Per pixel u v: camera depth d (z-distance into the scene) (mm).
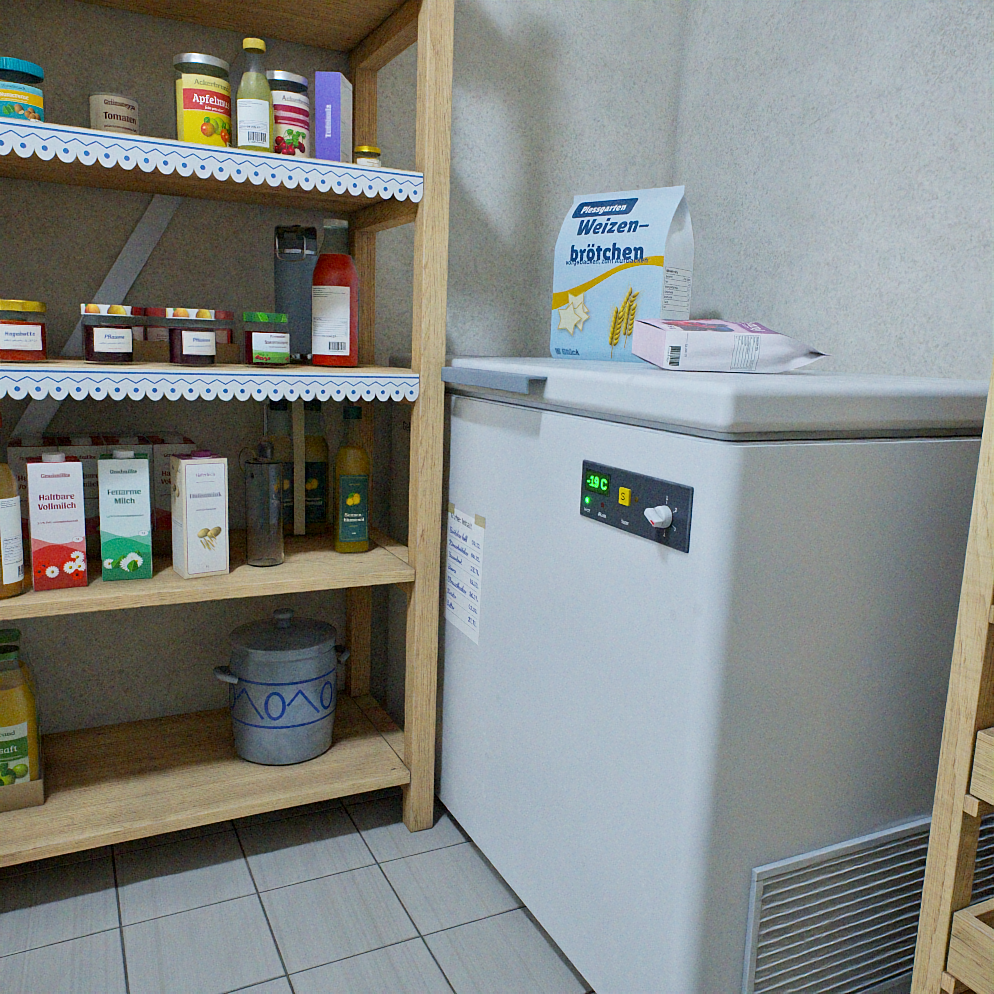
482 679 1477
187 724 1768
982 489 958
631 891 1108
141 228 1629
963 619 985
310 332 1655
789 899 1067
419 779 1614
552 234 2007
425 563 1543
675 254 1715
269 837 1599
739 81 1910
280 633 1618
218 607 1819
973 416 1075
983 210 1430
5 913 1376
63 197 1572
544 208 1987
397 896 1448
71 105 1554
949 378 1369
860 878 1128
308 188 1349
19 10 1499
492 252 1950
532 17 1897
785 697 1016
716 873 1016
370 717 1828
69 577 1355
